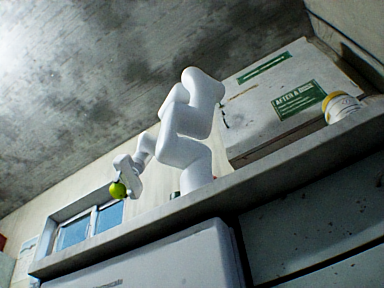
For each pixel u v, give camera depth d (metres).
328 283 0.392
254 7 1.582
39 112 1.928
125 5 1.512
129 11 1.538
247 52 1.777
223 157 1.492
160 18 1.585
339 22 1.226
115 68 1.771
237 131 1.201
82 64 1.726
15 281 1.854
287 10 1.604
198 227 0.531
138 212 1.589
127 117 2.037
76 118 1.998
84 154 2.236
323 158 0.483
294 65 1.268
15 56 1.625
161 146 0.798
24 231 2.252
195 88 0.910
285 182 0.517
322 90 1.073
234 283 0.439
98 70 1.767
